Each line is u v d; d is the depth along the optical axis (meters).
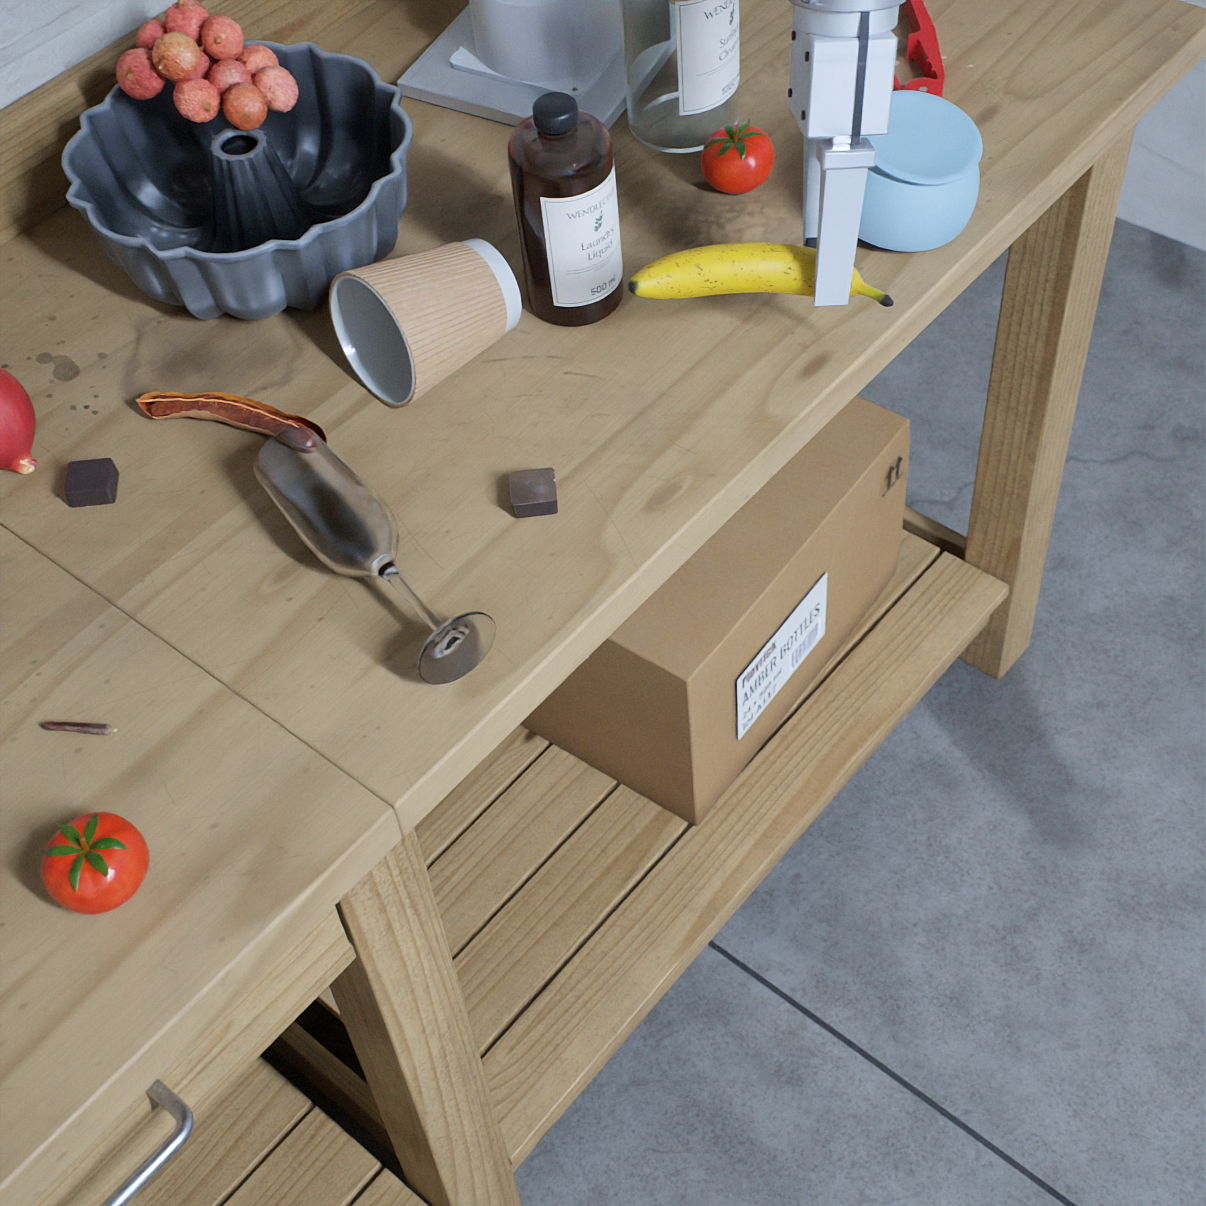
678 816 1.843
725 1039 1.882
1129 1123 1.800
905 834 2.026
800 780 1.861
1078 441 2.402
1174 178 2.581
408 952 1.249
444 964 1.304
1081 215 1.604
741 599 1.691
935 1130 1.806
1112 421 2.421
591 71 1.488
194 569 1.187
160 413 1.269
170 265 1.267
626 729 1.777
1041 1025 1.870
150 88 1.337
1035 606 2.120
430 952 1.276
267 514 1.215
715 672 1.677
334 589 1.166
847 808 2.053
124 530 1.214
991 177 1.391
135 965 0.998
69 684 1.131
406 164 1.343
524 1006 1.726
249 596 1.168
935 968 1.918
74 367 1.324
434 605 1.151
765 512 1.761
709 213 1.390
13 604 1.178
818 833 2.035
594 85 1.483
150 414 1.275
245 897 1.020
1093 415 2.431
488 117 1.485
